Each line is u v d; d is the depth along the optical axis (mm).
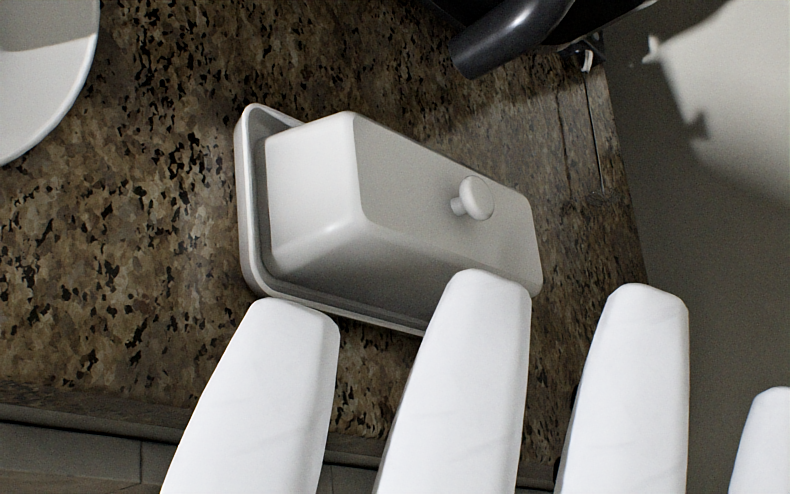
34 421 395
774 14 832
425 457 97
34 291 349
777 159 801
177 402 383
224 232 431
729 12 860
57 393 353
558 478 109
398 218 433
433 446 98
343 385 459
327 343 98
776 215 791
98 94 400
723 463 773
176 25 449
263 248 434
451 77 633
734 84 842
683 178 853
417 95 593
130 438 435
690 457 791
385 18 593
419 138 579
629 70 914
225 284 421
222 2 480
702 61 867
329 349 98
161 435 436
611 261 731
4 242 345
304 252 425
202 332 403
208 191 431
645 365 111
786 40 820
